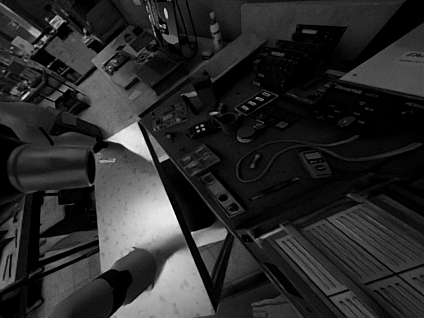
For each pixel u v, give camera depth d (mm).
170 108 540
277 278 215
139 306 399
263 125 335
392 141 250
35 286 1534
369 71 200
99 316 270
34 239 690
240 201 315
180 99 542
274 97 369
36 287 1522
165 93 633
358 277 164
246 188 320
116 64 1001
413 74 178
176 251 414
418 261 153
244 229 243
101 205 623
